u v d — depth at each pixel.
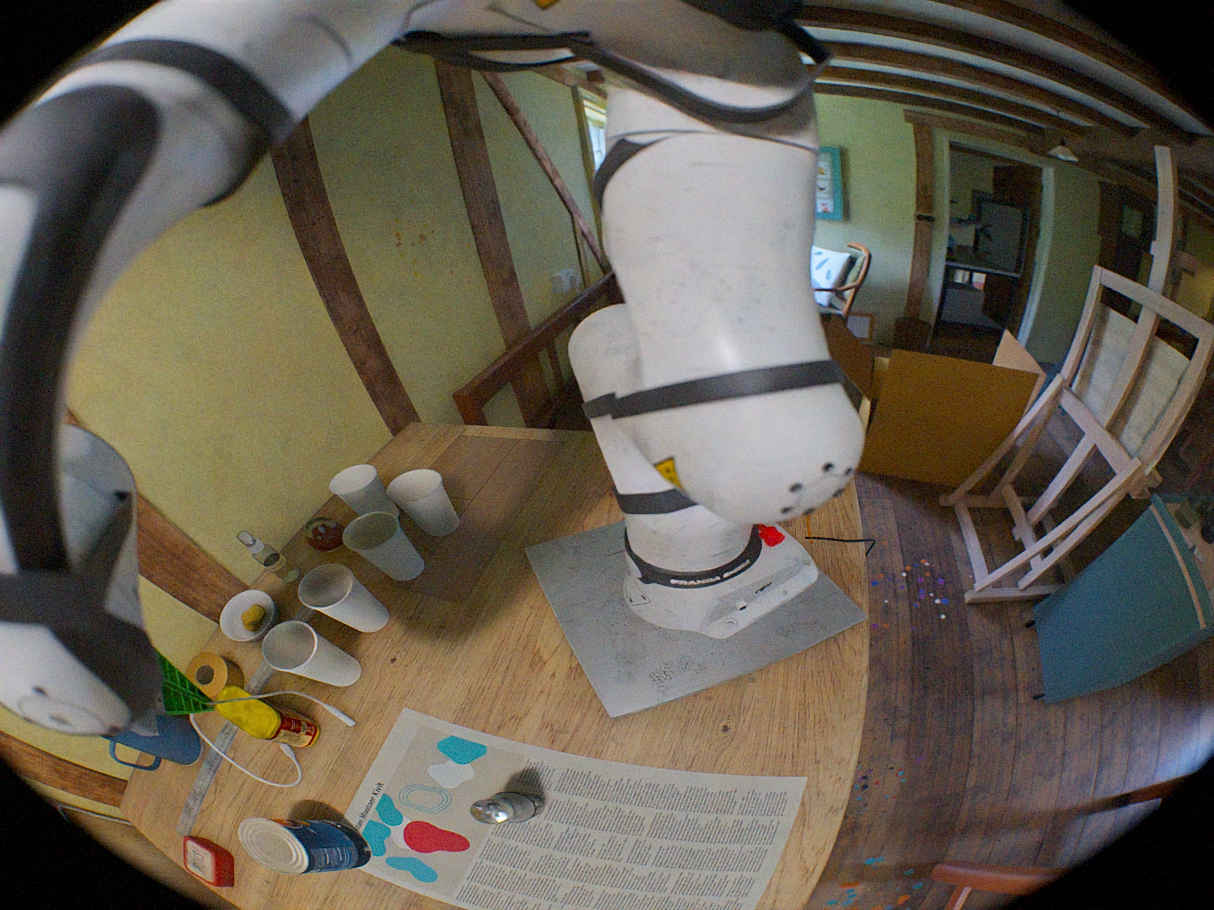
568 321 1.608
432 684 0.415
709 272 0.187
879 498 1.627
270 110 0.061
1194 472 1.082
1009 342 1.444
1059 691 0.595
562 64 1.159
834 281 2.311
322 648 0.371
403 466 0.804
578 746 0.341
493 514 0.669
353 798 0.257
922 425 1.488
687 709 0.372
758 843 0.203
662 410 0.217
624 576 0.531
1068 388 0.998
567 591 0.518
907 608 1.165
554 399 1.628
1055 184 1.469
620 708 0.371
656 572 0.388
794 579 0.484
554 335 1.506
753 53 0.107
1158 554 0.466
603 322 0.312
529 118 1.141
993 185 2.254
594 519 0.643
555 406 1.595
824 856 0.167
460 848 0.211
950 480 1.586
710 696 0.383
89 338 0.289
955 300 2.841
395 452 0.849
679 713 0.369
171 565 0.415
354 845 0.178
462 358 1.123
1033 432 1.150
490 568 0.576
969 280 3.086
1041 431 1.109
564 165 1.486
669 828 0.238
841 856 0.432
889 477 1.724
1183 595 0.328
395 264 0.820
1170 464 1.312
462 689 0.410
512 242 1.255
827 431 0.190
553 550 0.580
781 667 0.401
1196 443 1.354
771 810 0.241
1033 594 1.007
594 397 0.307
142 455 0.391
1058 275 1.990
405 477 0.617
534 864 0.197
